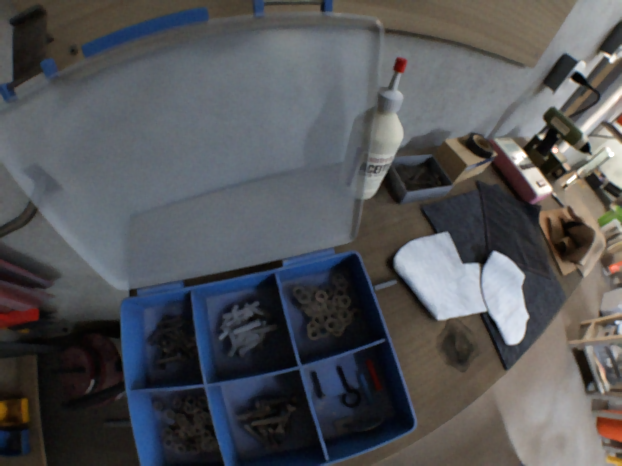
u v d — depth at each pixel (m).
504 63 0.280
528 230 0.336
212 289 0.240
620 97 0.542
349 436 0.183
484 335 0.248
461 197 0.364
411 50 0.241
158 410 0.177
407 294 0.279
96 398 0.411
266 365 0.227
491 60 0.272
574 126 0.281
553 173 0.432
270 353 0.234
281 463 0.154
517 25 0.192
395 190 0.350
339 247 0.310
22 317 0.367
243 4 0.141
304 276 0.280
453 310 0.264
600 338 0.672
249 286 0.263
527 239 0.326
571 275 0.293
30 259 0.292
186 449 0.156
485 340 0.244
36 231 0.252
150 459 0.134
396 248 0.313
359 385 0.218
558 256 0.311
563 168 0.397
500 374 0.217
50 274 0.363
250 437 0.183
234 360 0.227
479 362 0.229
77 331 0.832
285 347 0.238
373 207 0.346
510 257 0.305
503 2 0.160
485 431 0.709
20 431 0.363
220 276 0.281
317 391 0.214
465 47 0.244
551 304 0.261
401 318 0.263
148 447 0.142
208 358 0.207
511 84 0.336
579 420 0.611
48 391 0.649
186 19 0.083
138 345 0.208
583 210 0.395
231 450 0.160
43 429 0.528
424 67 0.271
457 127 0.434
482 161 0.348
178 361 0.219
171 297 0.232
